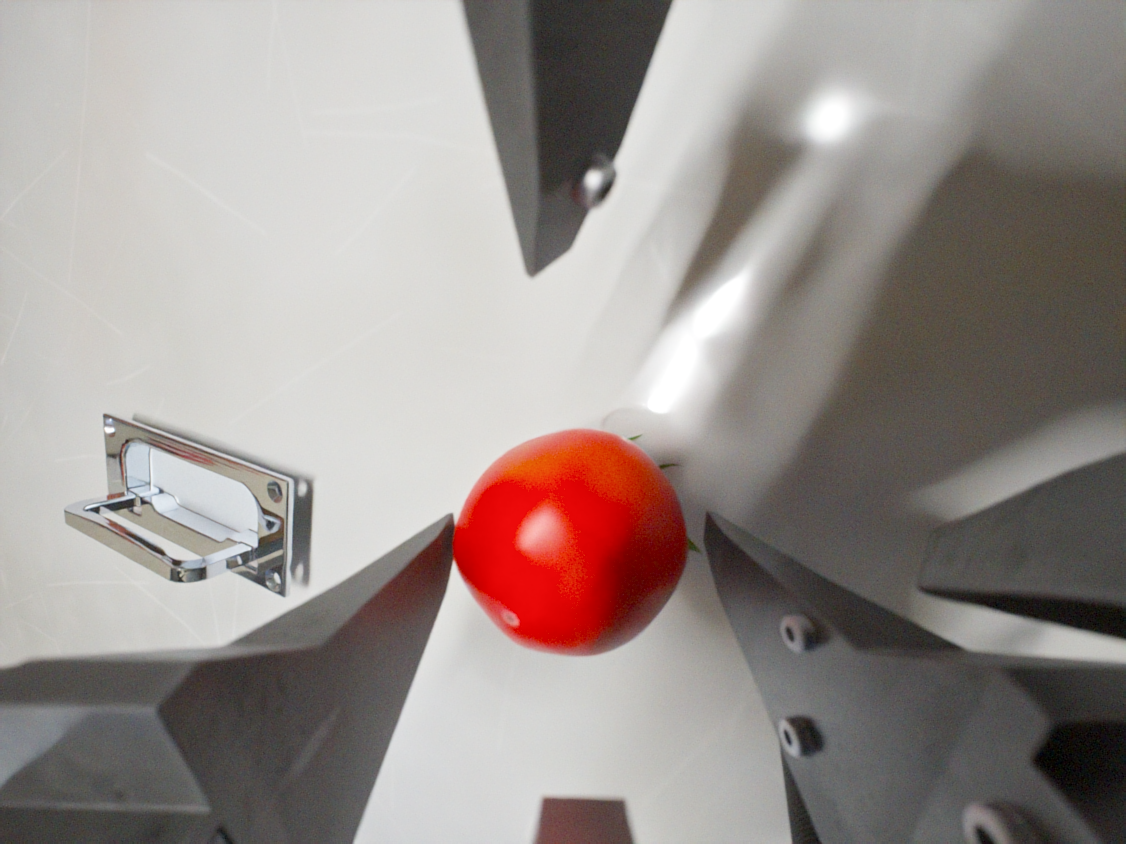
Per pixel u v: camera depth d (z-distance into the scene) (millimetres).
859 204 118
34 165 263
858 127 115
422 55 159
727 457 140
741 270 131
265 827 60
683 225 135
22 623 371
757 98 123
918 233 114
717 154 129
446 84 157
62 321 277
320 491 212
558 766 183
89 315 264
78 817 51
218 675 53
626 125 57
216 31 194
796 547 136
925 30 108
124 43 217
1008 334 110
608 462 105
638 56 51
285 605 235
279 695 62
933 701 54
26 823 51
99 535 209
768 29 120
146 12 208
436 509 187
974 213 109
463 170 159
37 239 274
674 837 167
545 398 160
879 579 129
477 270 163
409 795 220
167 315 236
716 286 134
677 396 143
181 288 228
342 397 198
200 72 201
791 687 83
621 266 143
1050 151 103
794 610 80
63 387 288
